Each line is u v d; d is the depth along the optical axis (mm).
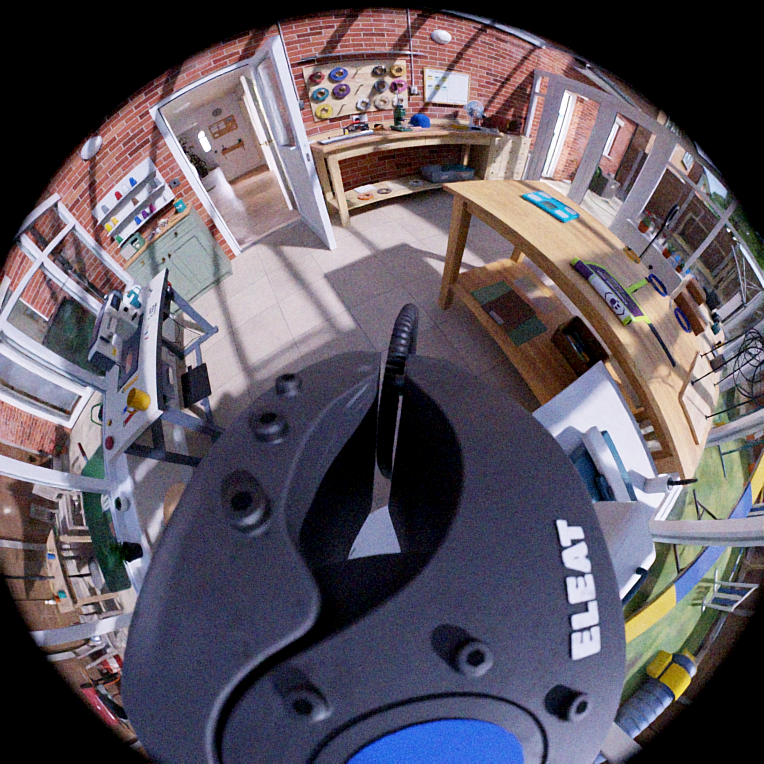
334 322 1637
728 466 980
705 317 541
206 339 1702
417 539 68
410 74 645
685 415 439
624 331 528
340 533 74
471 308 1315
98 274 942
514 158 1691
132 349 842
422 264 1744
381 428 96
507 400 55
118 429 720
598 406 576
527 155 1680
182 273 1520
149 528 835
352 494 77
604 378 596
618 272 600
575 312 1569
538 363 1204
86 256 684
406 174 1961
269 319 1698
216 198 2826
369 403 65
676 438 427
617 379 1149
